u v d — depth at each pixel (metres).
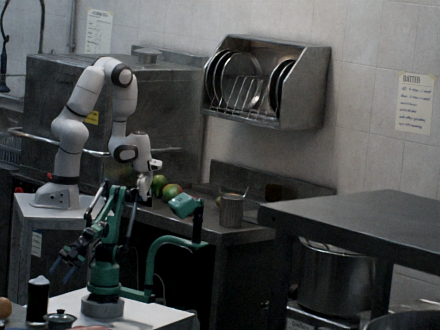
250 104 6.278
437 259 2.226
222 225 5.757
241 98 6.244
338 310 5.382
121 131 5.989
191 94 6.454
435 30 5.625
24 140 6.523
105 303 4.273
